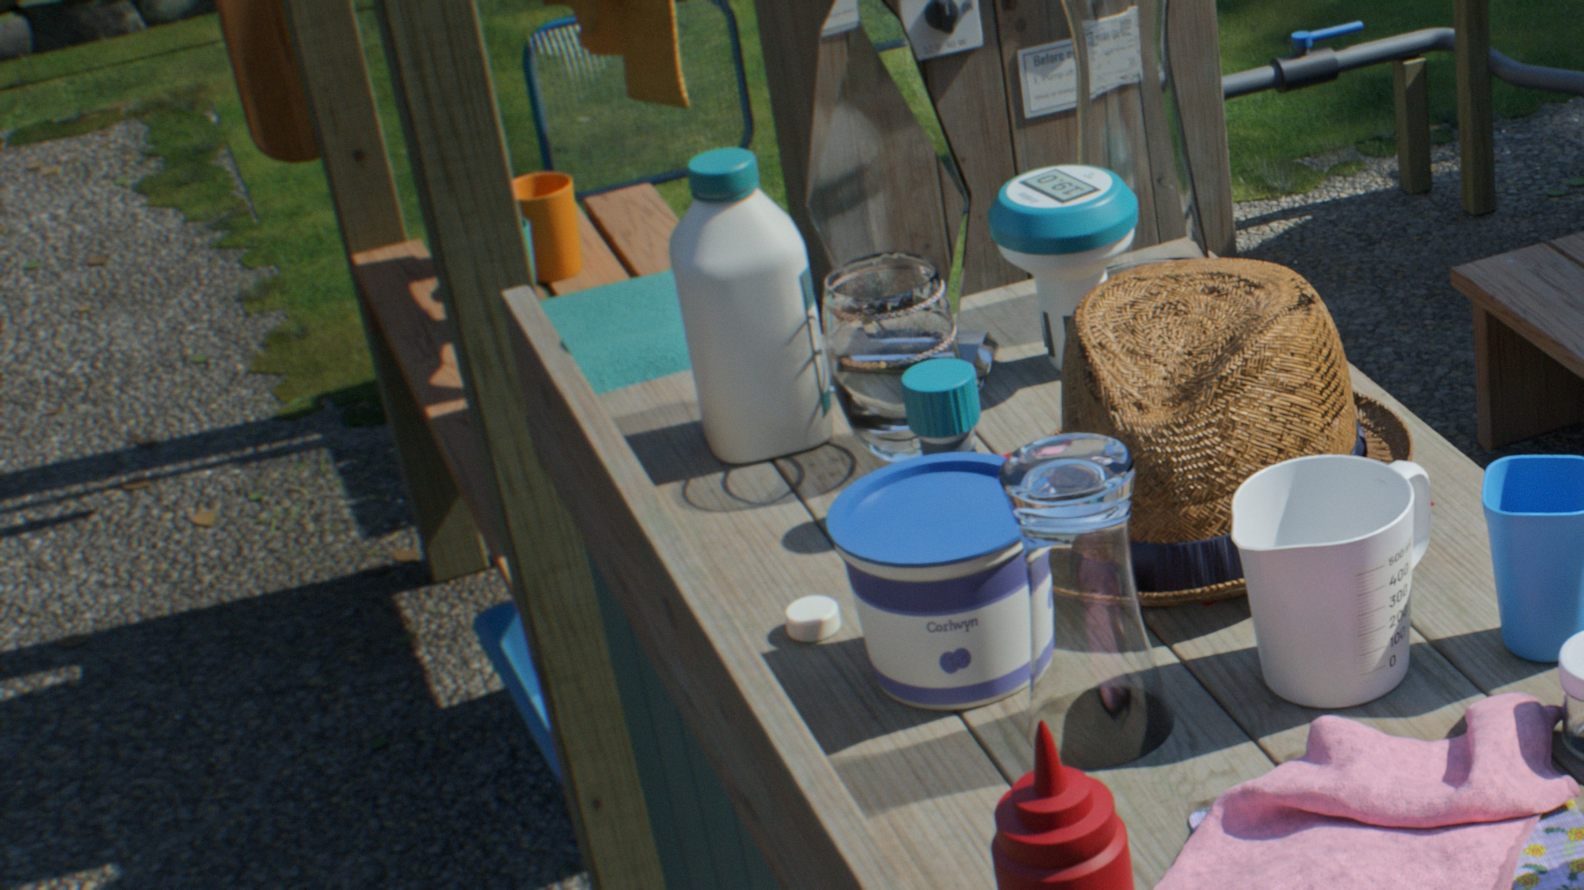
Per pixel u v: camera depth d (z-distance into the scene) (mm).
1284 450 1524
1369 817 1296
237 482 3499
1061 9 3477
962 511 1423
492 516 2469
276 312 3976
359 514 3410
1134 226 1730
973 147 3494
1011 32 3454
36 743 2960
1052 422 1711
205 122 4713
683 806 1691
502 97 4746
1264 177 4269
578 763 2349
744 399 1653
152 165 4545
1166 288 1575
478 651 3107
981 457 1463
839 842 1175
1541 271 3330
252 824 2812
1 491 3502
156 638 3155
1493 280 3312
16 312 4021
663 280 2615
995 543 1380
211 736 2964
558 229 2903
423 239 4190
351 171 2985
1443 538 1566
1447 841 1289
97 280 4115
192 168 4516
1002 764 1380
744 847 1501
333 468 3524
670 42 2609
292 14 2881
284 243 4202
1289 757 1377
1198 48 3605
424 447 3165
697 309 1620
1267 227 4101
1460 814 1295
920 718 1419
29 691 3058
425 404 2679
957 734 1405
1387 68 4681
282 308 3988
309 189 4401
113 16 5169
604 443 1516
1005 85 3486
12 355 3883
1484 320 3358
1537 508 1454
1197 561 1511
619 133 4560
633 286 2604
